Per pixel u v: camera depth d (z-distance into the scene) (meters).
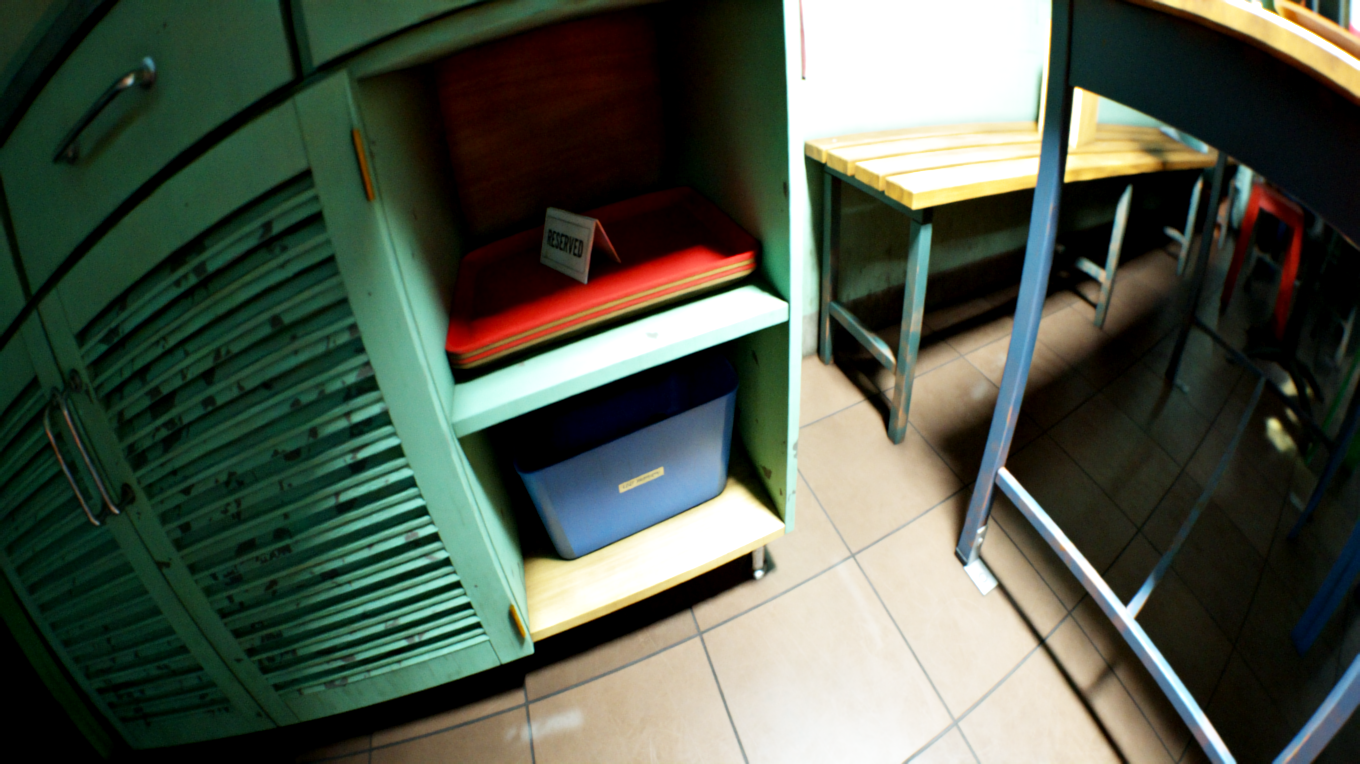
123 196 0.240
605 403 0.920
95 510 0.315
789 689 0.679
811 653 0.714
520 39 0.735
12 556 0.239
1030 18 1.037
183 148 0.260
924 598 0.743
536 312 0.603
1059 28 0.383
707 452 0.741
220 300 0.330
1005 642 0.654
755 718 0.656
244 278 0.332
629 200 0.816
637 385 0.931
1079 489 0.822
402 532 0.507
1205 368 0.995
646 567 0.725
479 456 0.605
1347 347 0.862
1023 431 0.966
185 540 0.401
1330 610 0.315
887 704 0.635
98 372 0.282
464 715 0.690
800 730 0.633
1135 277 1.420
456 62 0.712
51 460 0.261
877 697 0.645
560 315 0.545
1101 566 0.692
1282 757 0.192
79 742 0.483
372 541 0.493
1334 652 0.320
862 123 1.032
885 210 1.156
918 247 0.797
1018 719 0.565
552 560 0.751
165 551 0.382
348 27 0.292
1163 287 1.354
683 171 0.852
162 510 0.364
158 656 0.432
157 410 0.336
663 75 0.831
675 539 0.756
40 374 0.227
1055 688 0.577
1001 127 1.095
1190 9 0.212
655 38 0.811
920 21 0.958
